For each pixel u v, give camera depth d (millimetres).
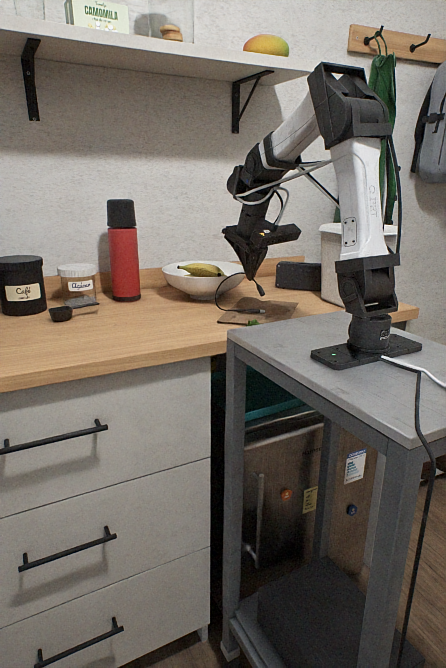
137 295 1227
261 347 797
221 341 944
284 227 982
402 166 1690
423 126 1661
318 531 1201
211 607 1365
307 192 1538
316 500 1235
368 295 720
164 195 1320
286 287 1374
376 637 636
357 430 604
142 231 1323
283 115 1413
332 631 961
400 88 1580
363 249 713
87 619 1034
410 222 1797
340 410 628
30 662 999
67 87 1131
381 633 629
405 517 570
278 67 1131
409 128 1651
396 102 1590
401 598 1404
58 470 888
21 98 1096
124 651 1116
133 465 963
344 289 745
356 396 623
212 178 1371
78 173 1200
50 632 998
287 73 1193
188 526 1087
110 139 1210
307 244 1605
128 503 987
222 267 1359
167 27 1064
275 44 1180
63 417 859
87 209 1237
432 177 1619
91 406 878
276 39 1181
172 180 1318
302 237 1586
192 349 918
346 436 1211
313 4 1350
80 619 1025
